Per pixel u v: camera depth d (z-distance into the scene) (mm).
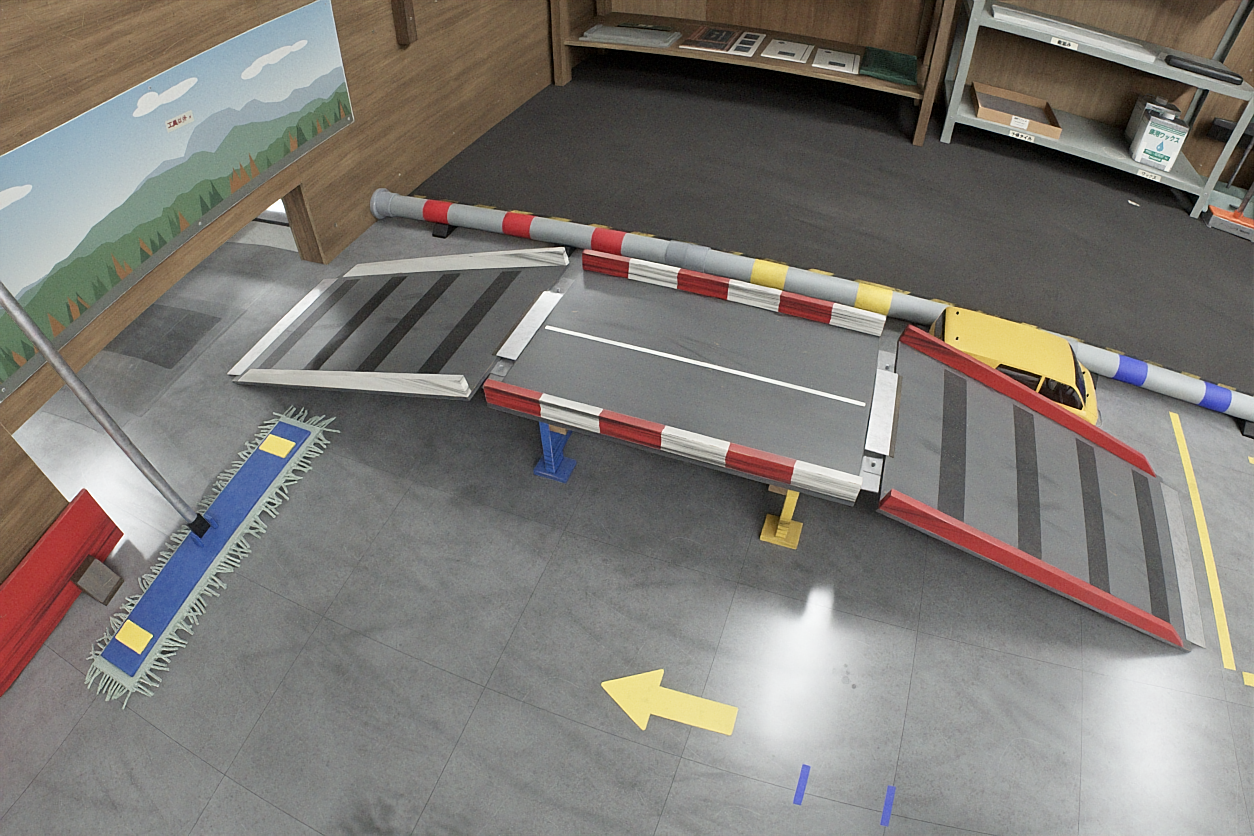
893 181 2071
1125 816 787
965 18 2327
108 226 1037
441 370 1195
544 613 1046
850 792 852
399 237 1791
